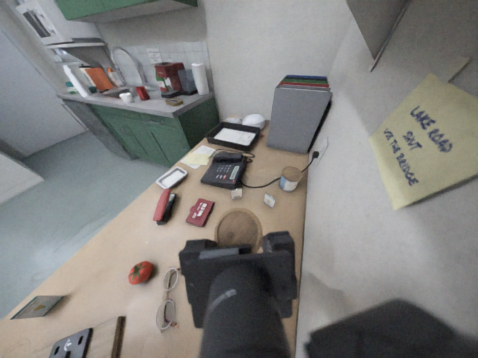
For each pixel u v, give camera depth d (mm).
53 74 2134
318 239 338
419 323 51
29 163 1967
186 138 1094
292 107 629
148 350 285
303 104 602
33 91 2006
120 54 1398
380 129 211
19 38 1785
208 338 75
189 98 1124
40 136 2178
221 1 832
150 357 278
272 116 698
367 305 153
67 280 377
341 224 256
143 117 1141
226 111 1374
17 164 1471
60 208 1382
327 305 225
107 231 480
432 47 161
